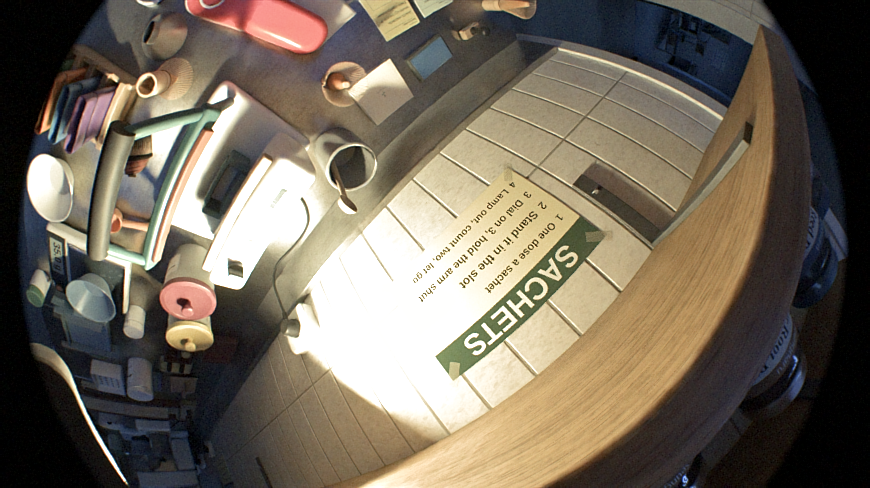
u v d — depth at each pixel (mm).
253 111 231
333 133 333
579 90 308
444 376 270
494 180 329
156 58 97
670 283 85
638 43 1944
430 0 262
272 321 447
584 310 223
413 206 383
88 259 113
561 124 306
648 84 244
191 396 496
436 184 376
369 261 388
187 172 144
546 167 298
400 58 327
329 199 449
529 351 236
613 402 52
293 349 379
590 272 232
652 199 214
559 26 1268
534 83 357
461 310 289
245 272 269
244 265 261
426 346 294
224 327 459
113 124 50
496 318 266
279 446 353
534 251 271
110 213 76
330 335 377
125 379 249
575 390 91
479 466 80
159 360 340
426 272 330
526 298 258
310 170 249
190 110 112
